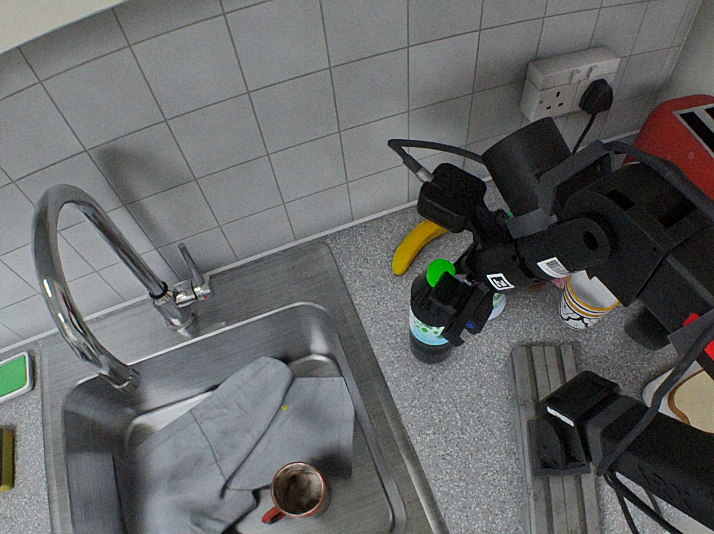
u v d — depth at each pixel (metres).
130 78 0.447
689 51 0.693
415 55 0.553
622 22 0.607
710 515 0.270
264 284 0.732
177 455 0.764
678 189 0.237
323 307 0.702
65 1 0.138
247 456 0.755
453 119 0.666
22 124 0.434
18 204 0.508
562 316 0.645
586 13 0.576
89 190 0.537
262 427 0.764
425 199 0.378
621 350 0.628
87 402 0.697
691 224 0.232
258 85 0.513
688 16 0.633
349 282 0.724
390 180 0.728
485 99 0.654
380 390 0.627
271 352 0.793
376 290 0.713
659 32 0.645
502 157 0.327
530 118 0.669
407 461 0.576
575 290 0.658
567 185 0.305
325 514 0.703
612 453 0.342
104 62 0.422
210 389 0.820
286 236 0.749
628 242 0.247
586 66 0.608
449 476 0.564
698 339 0.212
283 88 0.528
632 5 0.585
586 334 0.646
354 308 0.697
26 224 0.536
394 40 0.525
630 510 0.516
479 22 0.540
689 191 0.230
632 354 0.623
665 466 0.306
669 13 0.617
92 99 0.448
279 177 0.641
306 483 0.725
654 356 0.618
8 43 0.140
